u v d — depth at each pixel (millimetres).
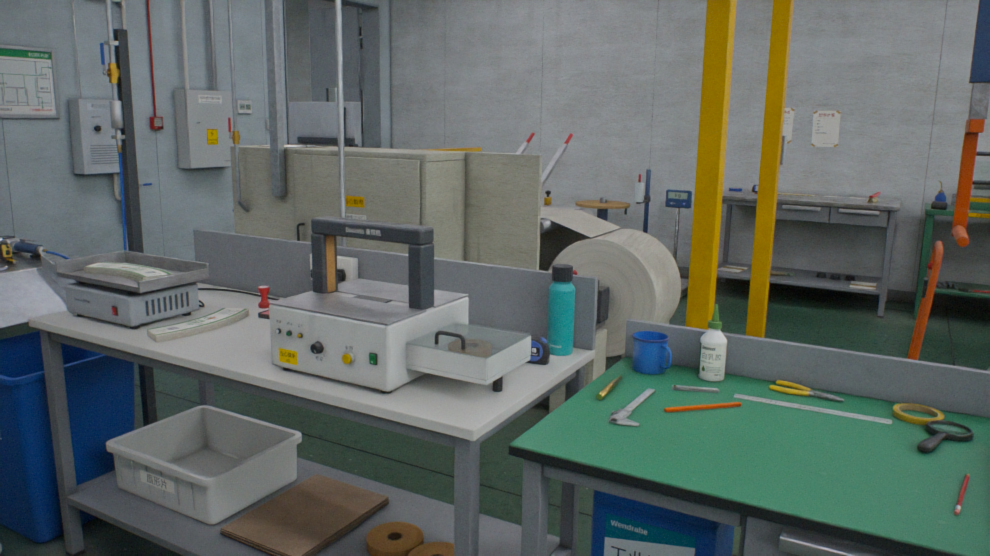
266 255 2567
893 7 5833
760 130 6479
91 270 2287
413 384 1742
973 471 1336
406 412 1574
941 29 5701
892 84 5928
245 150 4076
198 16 6021
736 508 1229
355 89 8237
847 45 6038
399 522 2184
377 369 1654
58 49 5071
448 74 7908
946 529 1139
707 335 1789
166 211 5973
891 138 5996
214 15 6155
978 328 5384
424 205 3557
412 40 8055
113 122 2751
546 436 1465
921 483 1289
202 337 2082
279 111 3867
